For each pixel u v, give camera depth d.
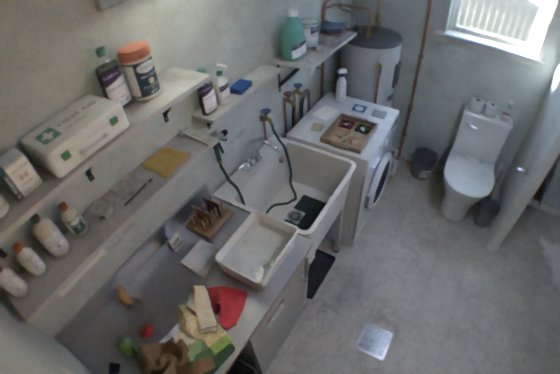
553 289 2.183
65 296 1.163
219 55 1.463
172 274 1.471
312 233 1.656
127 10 0.975
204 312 1.315
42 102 0.854
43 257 0.996
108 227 1.077
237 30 1.497
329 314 2.231
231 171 1.924
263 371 1.849
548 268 2.314
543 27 1.913
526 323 2.033
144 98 1.051
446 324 2.107
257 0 1.527
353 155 1.977
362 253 2.558
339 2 2.283
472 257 2.457
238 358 1.908
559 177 2.457
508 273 2.326
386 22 2.473
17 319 0.894
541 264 2.346
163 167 1.266
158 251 1.562
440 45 2.365
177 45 1.229
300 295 1.914
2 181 0.767
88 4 0.851
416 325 2.125
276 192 2.195
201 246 1.543
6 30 0.681
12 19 0.682
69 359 1.038
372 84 2.414
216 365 1.182
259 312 1.332
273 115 2.109
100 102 0.912
